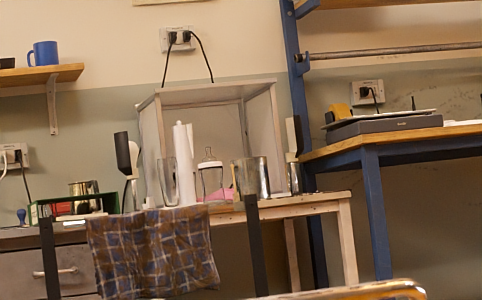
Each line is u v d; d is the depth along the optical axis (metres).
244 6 4.083
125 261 2.191
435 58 4.252
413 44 4.234
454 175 4.244
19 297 3.274
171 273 2.199
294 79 4.048
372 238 3.476
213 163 3.385
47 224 2.160
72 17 3.931
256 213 2.260
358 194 4.147
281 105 4.096
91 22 3.946
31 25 3.895
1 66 3.627
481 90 4.291
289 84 4.107
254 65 4.080
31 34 3.893
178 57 4.014
